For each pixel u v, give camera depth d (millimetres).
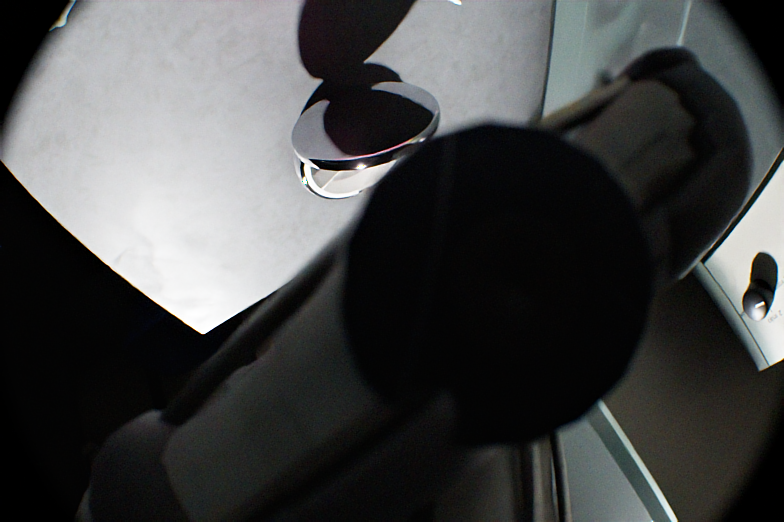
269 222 175
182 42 90
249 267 191
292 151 152
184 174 129
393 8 120
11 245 695
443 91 168
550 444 52
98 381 1270
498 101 191
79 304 817
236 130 129
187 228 149
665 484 161
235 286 195
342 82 138
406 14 125
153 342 1058
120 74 84
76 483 518
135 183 118
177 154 121
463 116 188
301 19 108
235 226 165
